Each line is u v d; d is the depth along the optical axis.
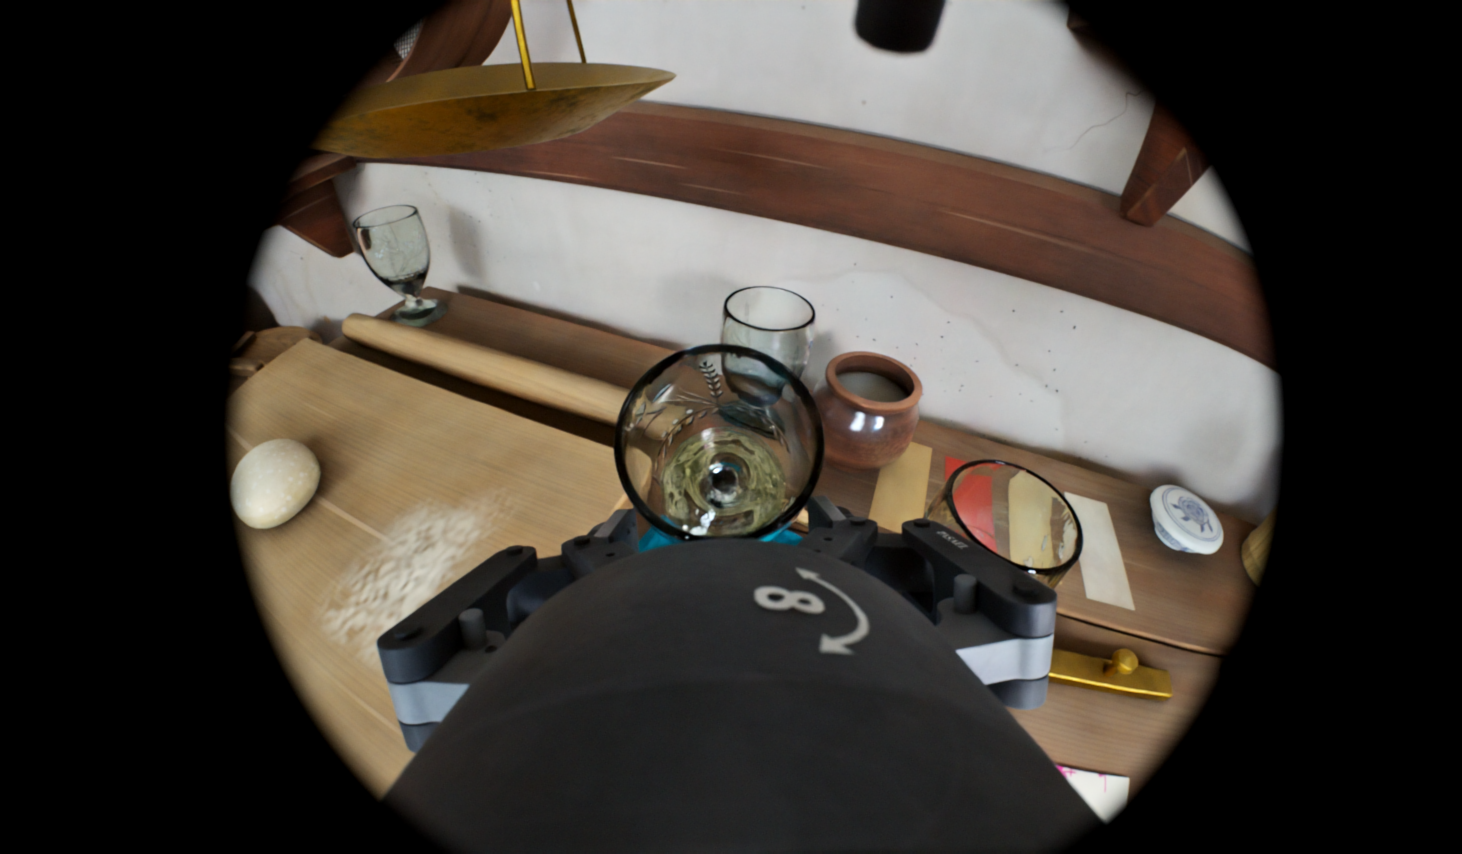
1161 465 0.474
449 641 0.086
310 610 0.245
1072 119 0.320
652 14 0.368
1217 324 0.354
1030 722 0.274
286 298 0.892
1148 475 0.488
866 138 0.377
